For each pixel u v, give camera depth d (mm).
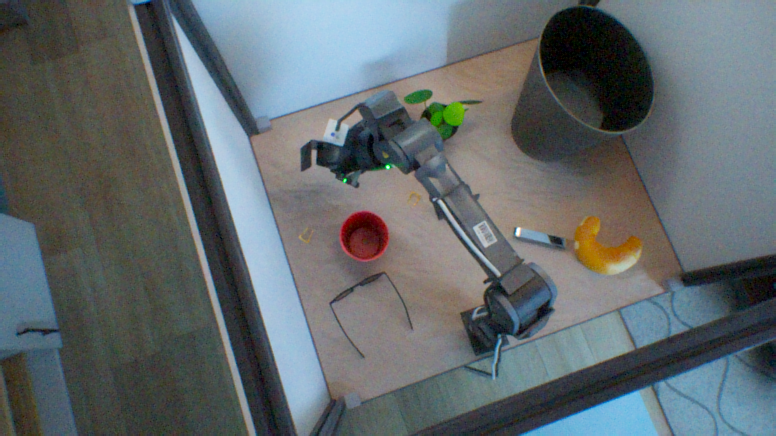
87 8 2268
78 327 2003
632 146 1259
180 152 526
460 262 1211
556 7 1222
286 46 1004
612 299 1205
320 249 1207
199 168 531
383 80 1276
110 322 2010
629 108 1062
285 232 1213
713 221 1077
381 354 1165
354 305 1184
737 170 973
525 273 768
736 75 908
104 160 2136
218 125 862
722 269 1052
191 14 790
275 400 482
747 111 910
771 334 508
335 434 790
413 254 1212
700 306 2085
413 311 1186
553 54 1145
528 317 834
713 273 1083
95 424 1937
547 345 2043
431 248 1216
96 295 2029
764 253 976
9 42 2226
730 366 2042
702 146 1038
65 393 1821
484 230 775
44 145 2141
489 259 768
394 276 1200
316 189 1236
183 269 2059
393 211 1231
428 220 1229
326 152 1028
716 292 2098
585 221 1211
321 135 1263
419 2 1015
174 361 1989
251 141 1254
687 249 1186
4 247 1732
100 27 2252
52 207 2092
